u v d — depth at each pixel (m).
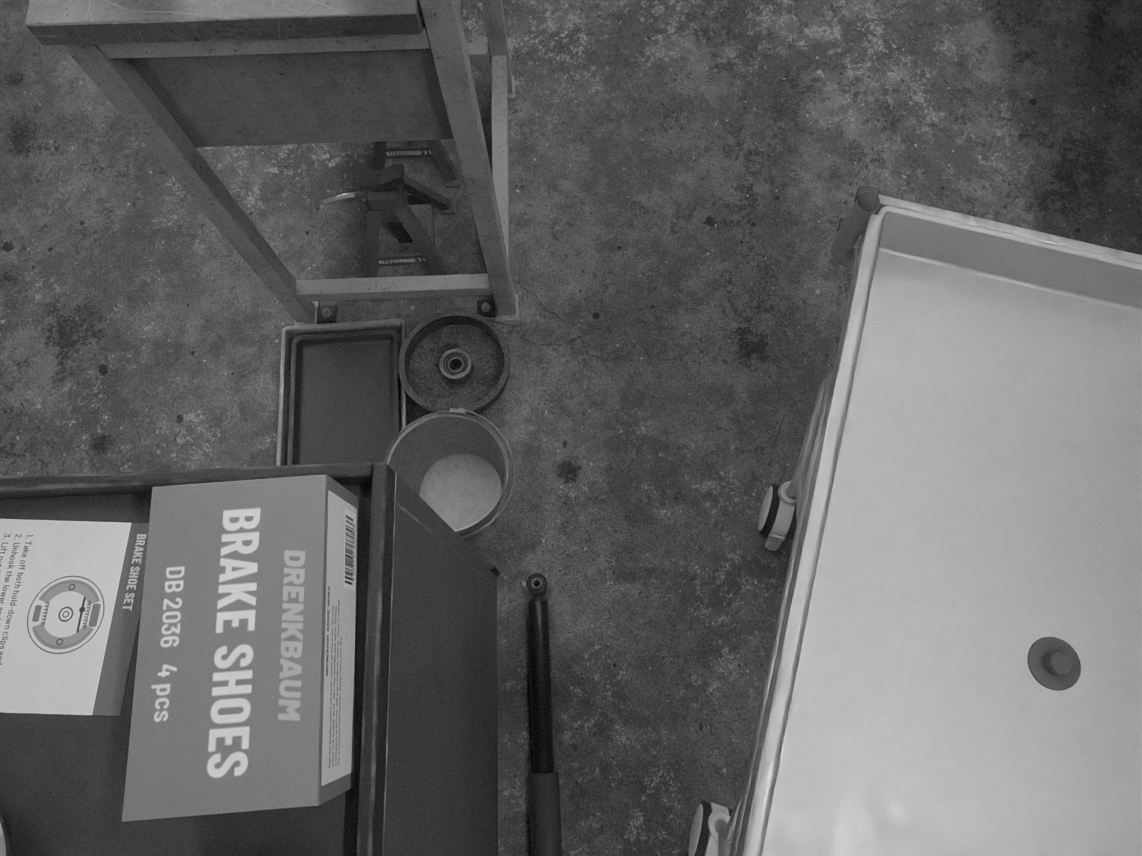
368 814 0.557
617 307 1.742
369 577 0.605
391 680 0.621
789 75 1.920
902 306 0.978
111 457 1.649
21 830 0.583
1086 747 0.829
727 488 1.621
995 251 0.945
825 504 0.816
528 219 1.808
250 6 0.916
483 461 1.639
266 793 0.511
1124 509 0.902
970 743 0.831
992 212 1.807
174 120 1.145
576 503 1.617
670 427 1.661
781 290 1.752
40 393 1.692
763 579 1.567
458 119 1.109
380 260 1.682
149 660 0.535
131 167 1.856
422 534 0.763
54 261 1.784
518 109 1.897
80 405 1.684
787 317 1.734
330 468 0.630
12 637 0.622
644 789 1.457
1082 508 0.903
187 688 0.530
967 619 0.868
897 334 0.967
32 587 0.633
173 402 1.685
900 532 0.896
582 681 1.512
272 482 0.571
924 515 0.902
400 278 1.618
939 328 0.969
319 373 1.695
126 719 0.604
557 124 1.883
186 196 1.833
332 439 1.651
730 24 1.965
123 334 1.732
